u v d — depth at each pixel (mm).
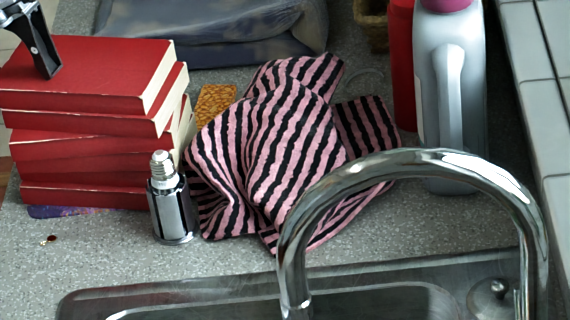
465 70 1354
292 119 1422
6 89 1374
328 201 948
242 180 1434
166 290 1330
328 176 949
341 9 1785
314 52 1673
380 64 1671
